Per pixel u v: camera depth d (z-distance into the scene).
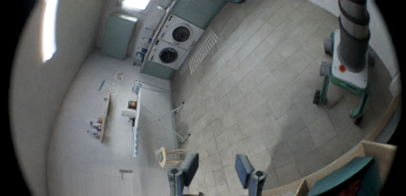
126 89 2.273
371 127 0.236
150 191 1.352
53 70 0.713
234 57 1.532
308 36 0.760
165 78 3.157
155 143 2.037
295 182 0.614
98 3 1.202
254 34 1.311
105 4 1.493
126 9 1.844
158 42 2.294
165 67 2.877
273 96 1.025
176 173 0.100
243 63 1.391
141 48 2.640
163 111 2.574
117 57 2.453
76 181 0.715
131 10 1.941
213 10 1.986
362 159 0.179
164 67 2.869
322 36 0.638
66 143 0.937
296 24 0.857
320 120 0.643
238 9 1.631
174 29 2.131
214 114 1.629
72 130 1.117
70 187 0.585
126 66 2.598
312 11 0.677
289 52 0.931
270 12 1.128
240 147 1.197
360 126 0.336
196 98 2.065
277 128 0.934
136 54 2.699
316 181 0.476
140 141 1.880
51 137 0.735
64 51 0.873
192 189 1.647
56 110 0.955
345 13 0.112
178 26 2.094
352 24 0.112
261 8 1.247
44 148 0.495
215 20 2.138
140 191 1.267
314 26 0.692
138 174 1.407
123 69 2.490
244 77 1.347
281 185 0.746
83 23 1.096
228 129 1.384
